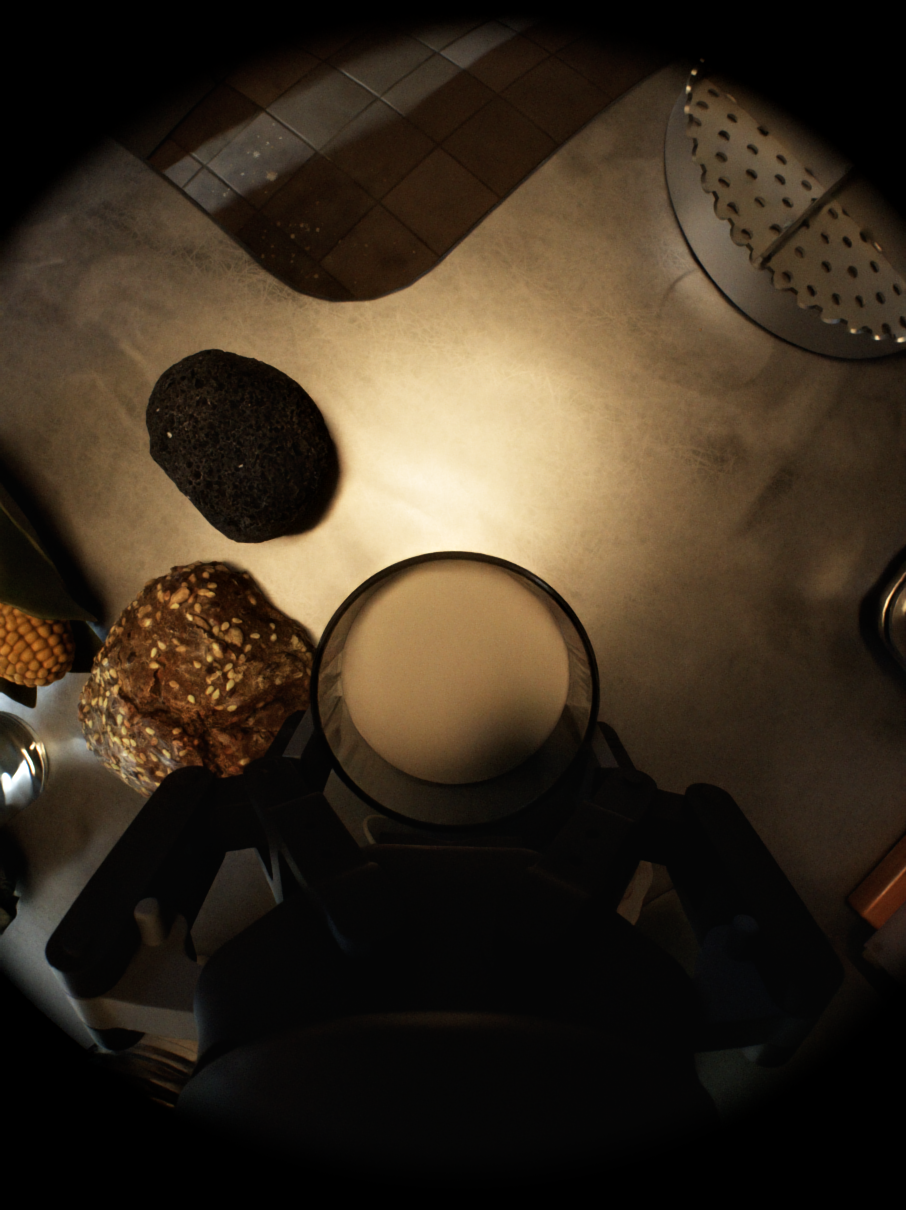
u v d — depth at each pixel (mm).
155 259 212
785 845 247
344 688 168
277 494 184
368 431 223
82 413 220
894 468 225
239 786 126
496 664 168
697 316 217
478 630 166
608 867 94
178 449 177
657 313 217
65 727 238
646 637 234
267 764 125
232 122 1060
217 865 122
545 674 168
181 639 202
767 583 231
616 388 221
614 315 217
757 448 224
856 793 244
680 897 120
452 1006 73
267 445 179
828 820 246
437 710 170
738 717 239
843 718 239
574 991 76
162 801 111
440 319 217
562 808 243
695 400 221
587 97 1057
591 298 216
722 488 226
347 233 1100
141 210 209
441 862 102
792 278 211
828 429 223
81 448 222
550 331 218
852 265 210
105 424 221
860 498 226
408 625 166
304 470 190
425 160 1078
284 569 229
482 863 102
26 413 220
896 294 214
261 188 1082
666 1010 72
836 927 254
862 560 230
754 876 98
